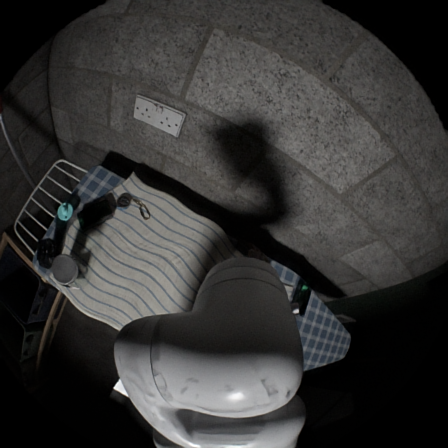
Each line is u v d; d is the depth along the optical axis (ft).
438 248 1.297
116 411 2.961
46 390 2.129
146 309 1.696
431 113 0.483
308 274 3.091
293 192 1.892
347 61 0.724
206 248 2.054
